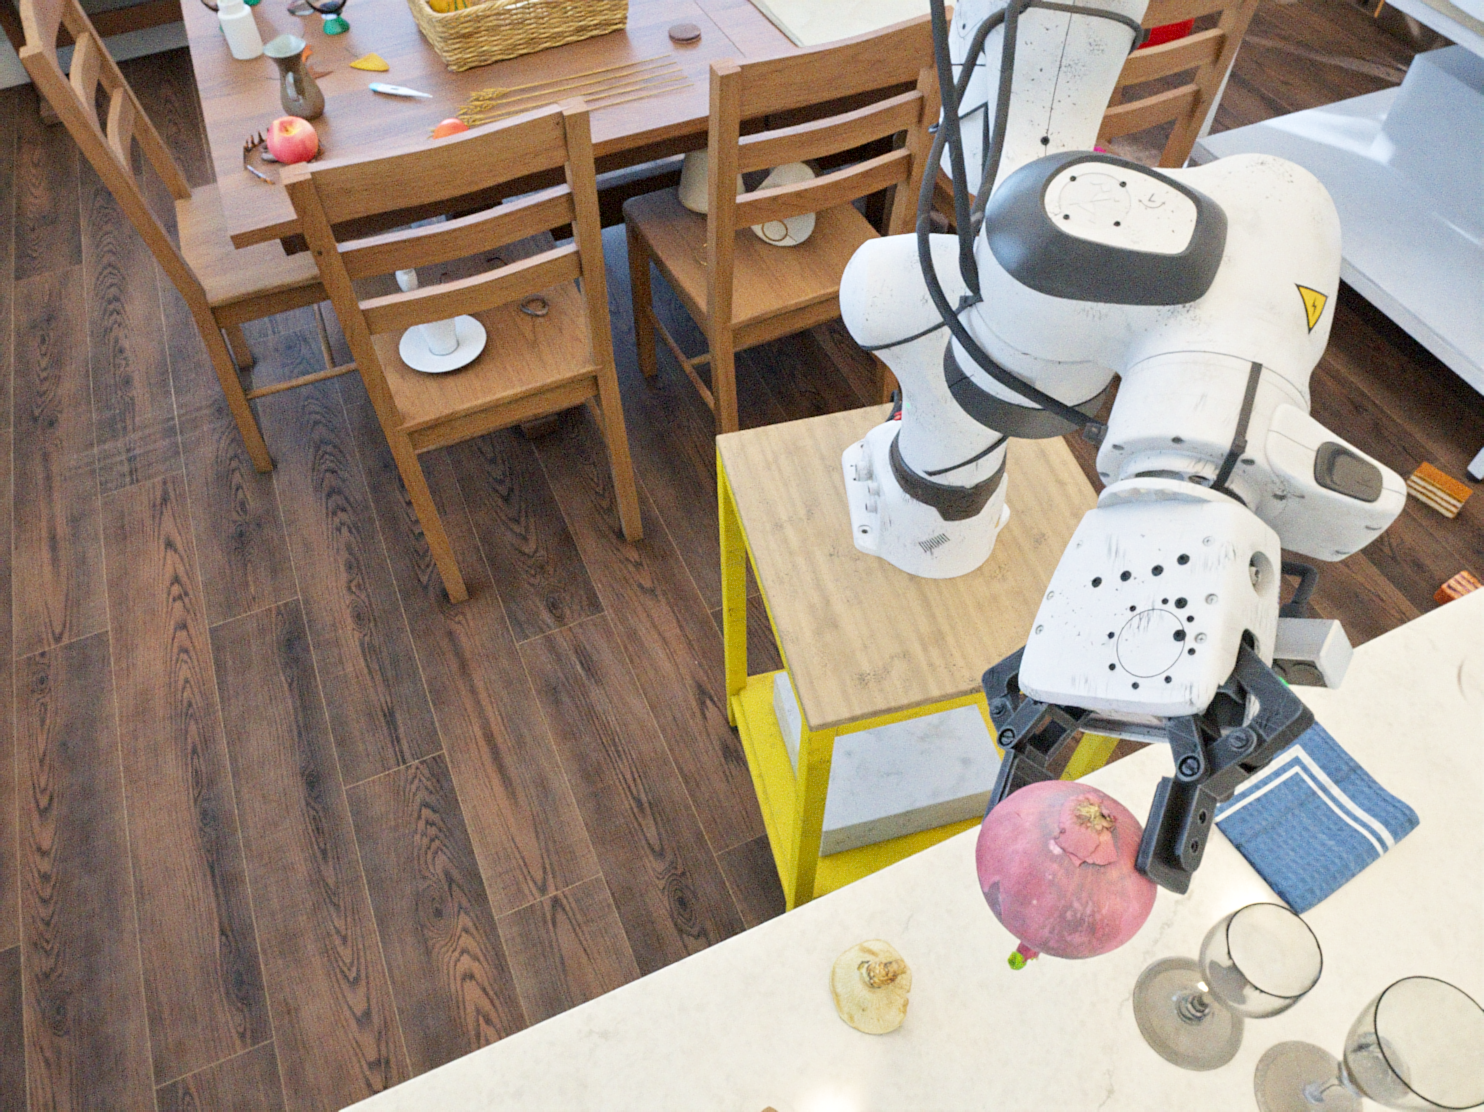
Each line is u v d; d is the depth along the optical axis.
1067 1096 0.683
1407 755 0.832
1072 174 0.489
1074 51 0.599
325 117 1.721
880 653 1.100
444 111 1.727
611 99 1.744
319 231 1.353
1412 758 0.830
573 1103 0.683
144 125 1.973
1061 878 0.402
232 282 1.938
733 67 1.439
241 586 2.069
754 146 1.568
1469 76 2.336
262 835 1.751
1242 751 0.398
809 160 2.166
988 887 0.425
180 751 1.847
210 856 1.728
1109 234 0.474
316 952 1.632
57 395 2.410
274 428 2.336
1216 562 0.433
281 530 2.155
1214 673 0.414
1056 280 0.483
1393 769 0.824
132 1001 1.584
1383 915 0.753
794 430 1.298
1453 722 0.849
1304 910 0.748
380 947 1.638
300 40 1.648
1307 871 0.759
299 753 1.844
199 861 1.723
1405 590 2.044
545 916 1.667
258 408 2.375
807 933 0.751
